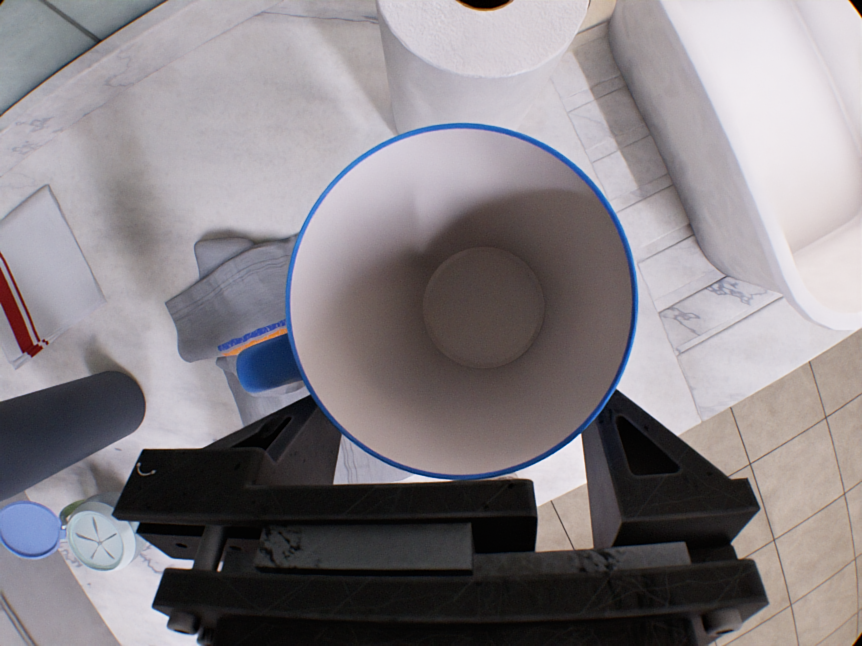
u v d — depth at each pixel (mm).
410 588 72
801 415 1410
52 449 329
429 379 183
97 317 464
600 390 110
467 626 69
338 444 144
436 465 119
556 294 184
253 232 458
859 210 458
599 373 115
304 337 126
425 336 215
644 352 473
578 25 226
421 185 141
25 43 329
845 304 339
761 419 1409
